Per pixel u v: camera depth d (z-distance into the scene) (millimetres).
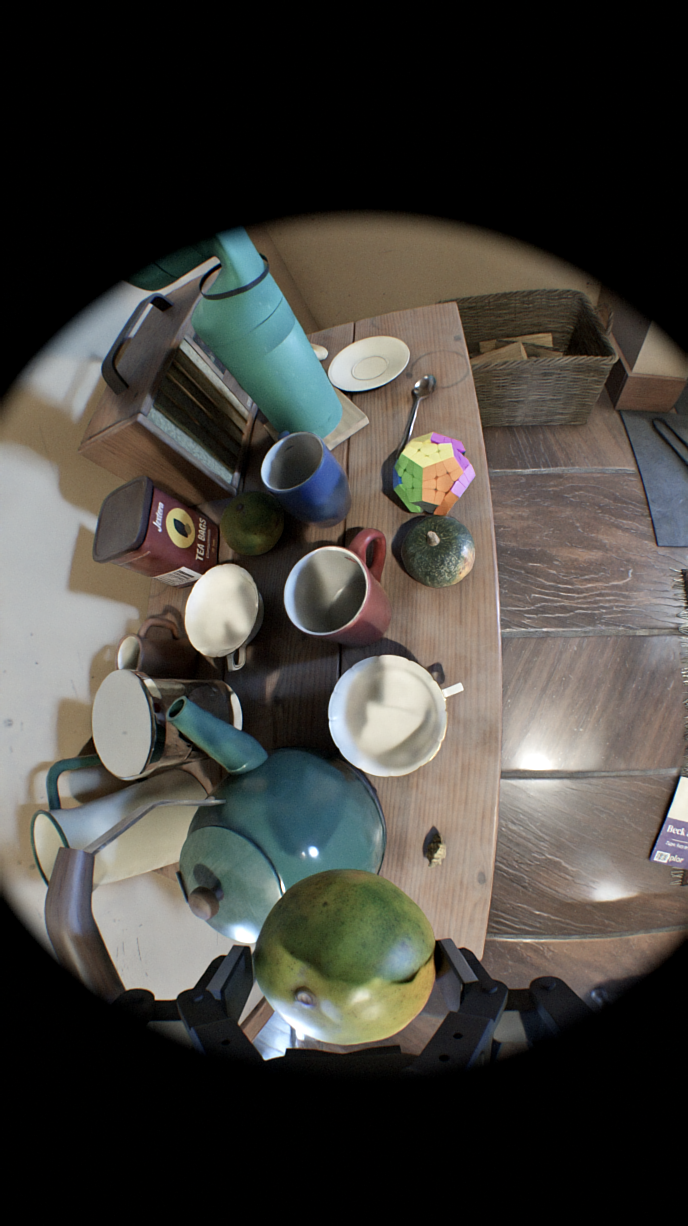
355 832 258
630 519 916
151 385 273
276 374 288
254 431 455
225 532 367
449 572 301
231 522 358
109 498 341
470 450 351
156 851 307
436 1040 54
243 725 394
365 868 256
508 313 875
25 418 272
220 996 78
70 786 356
